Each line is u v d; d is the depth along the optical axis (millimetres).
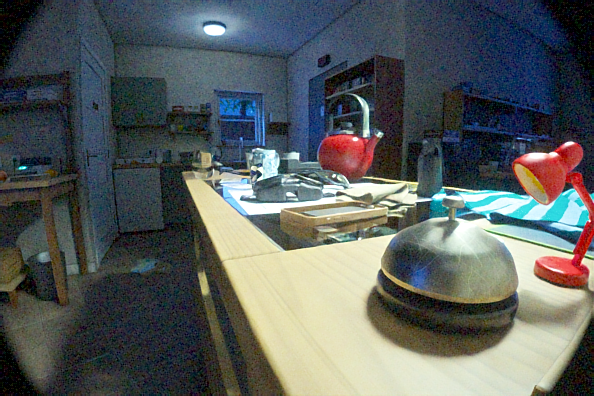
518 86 3015
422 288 138
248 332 148
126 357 1312
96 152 2681
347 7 2866
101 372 1189
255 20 3180
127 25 3067
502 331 130
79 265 2264
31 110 1959
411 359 117
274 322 148
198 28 3328
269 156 825
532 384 92
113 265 2488
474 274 129
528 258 223
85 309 1725
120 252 2837
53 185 1737
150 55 3779
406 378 106
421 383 103
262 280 198
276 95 4602
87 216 2271
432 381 103
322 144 887
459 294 129
